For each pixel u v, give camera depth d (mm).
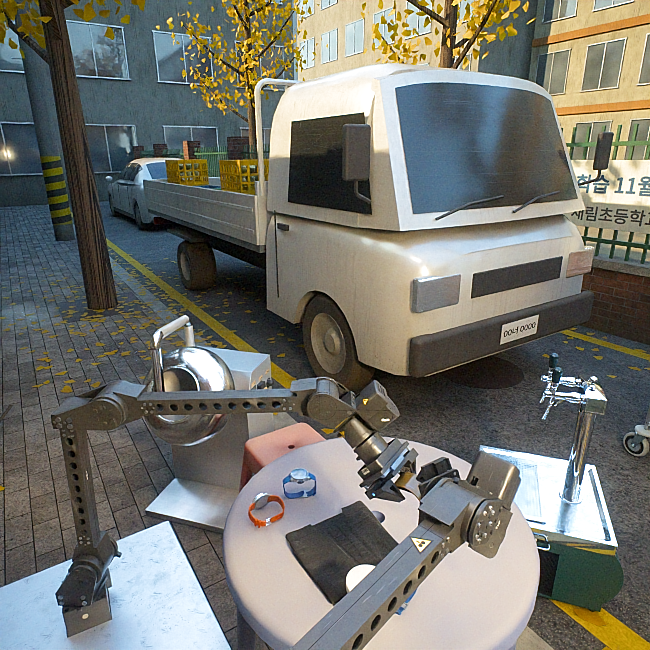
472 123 2556
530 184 2758
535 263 2765
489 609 877
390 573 494
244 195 3585
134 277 6170
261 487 1206
